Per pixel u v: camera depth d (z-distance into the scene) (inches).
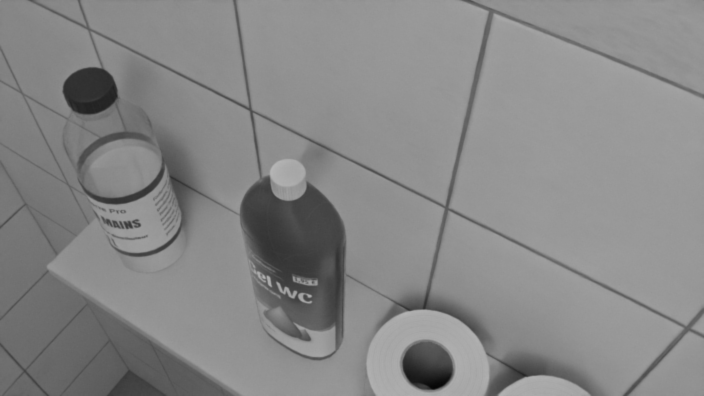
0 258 51.32
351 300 29.31
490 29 16.38
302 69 21.44
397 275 27.42
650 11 13.89
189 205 32.07
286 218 20.53
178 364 60.86
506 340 26.28
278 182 19.81
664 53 14.38
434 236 23.96
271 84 22.93
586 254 20.20
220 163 29.05
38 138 39.40
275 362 27.69
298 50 20.89
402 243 25.47
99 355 69.93
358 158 23.16
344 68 20.29
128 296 29.32
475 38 16.82
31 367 60.73
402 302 28.83
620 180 17.47
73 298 61.69
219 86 24.80
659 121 15.57
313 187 21.00
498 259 22.82
